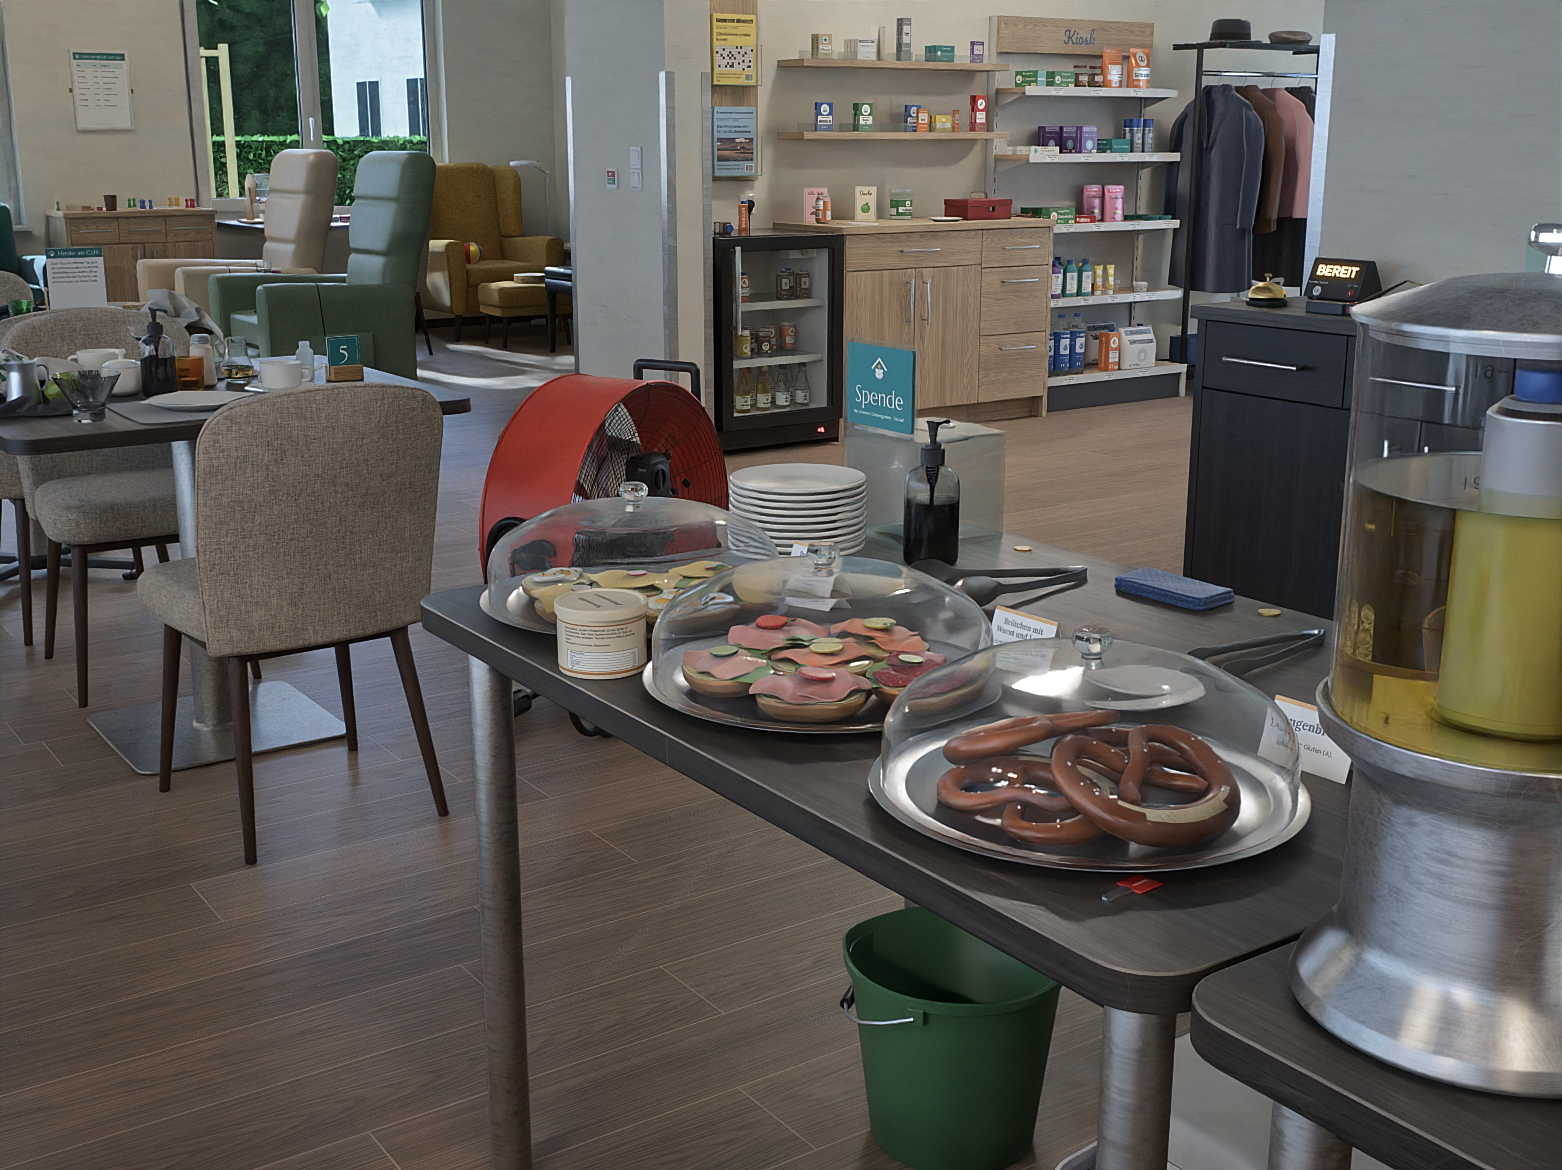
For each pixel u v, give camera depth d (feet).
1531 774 3.026
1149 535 18.687
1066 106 27.475
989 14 26.416
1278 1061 3.333
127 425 10.569
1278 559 12.583
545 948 9.210
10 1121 7.597
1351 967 3.402
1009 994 7.689
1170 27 28.606
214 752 12.029
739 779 4.824
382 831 10.757
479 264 36.579
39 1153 7.358
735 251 22.305
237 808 11.125
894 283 24.361
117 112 34.106
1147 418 26.383
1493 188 12.504
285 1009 8.569
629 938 9.324
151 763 11.819
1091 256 28.442
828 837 4.500
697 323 22.345
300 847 10.516
